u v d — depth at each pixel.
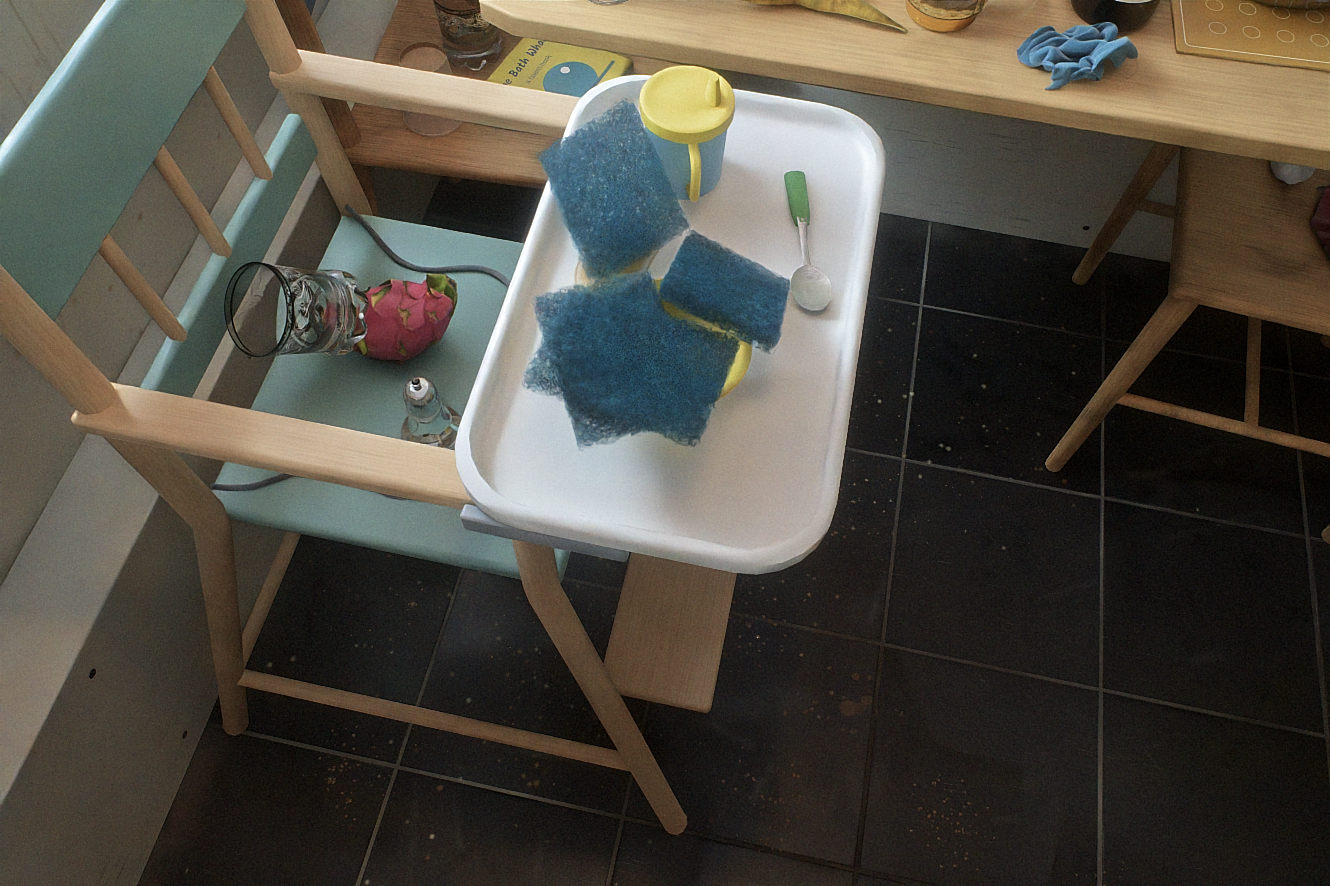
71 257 0.725
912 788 1.385
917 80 0.967
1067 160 1.687
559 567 0.914
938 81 0.966
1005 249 1.839
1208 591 1.533
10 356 1.064
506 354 0.783
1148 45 0.997
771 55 0.978
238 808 1.352
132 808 1.256
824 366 0.790
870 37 0.993
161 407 0.768
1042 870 1.339
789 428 0.762
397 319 0.950
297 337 0.884
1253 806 1.385
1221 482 1.622
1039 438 1.653
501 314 0.788
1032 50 0.969
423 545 0.920
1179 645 1.491
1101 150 1.656
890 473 1.615
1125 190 1.715
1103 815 1.374
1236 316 1.780
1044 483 1.613
